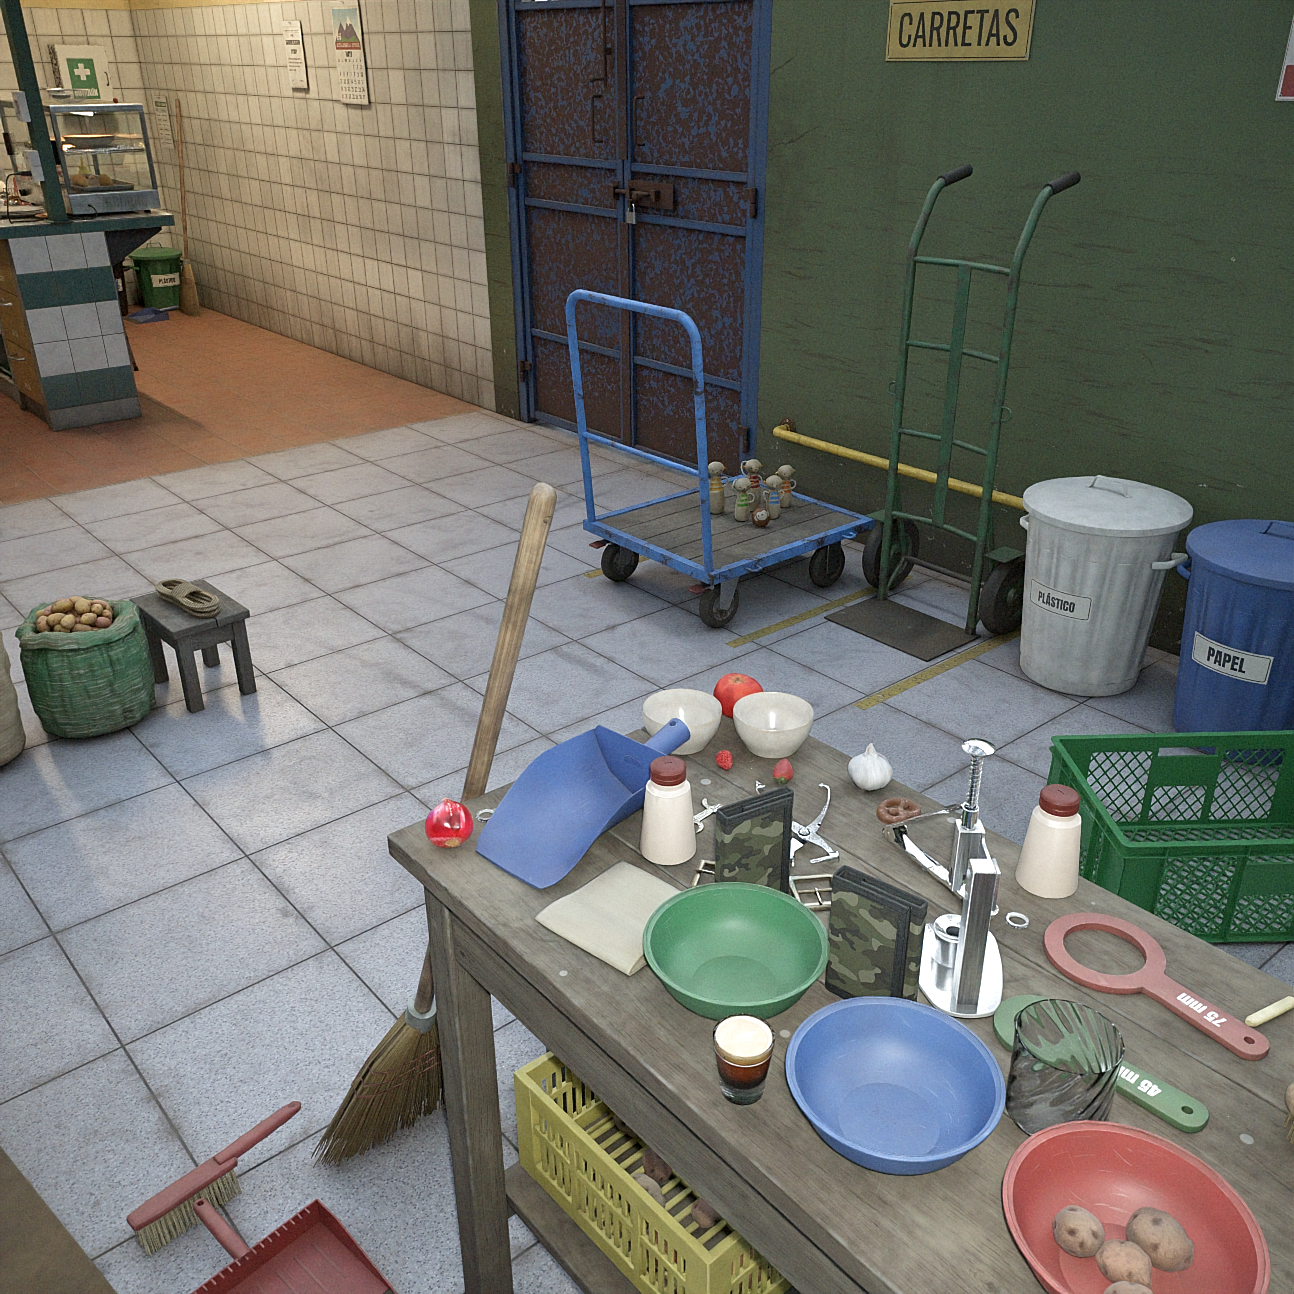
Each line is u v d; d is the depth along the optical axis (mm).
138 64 8047
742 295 4483
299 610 3848
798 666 3475
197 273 8358
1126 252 3293
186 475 5086
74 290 5535
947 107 3581
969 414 3827
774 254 4261
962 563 4017
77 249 5488
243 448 5431
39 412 5851
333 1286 1740
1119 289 3337
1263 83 2925
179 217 8310
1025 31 3331
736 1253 1345
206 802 2864
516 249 5439
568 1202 1542
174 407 6061
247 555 4272
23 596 3959
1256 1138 973
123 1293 1740
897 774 2953
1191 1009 1090
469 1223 1586
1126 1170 912
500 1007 2242
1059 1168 912
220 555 4274
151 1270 1771
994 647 3576
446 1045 1466
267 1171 1921
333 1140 1892
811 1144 967
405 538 4415
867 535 4304
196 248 8243
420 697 3322
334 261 6785
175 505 4749
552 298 5385
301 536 4438
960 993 1093
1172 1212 892
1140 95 3150
